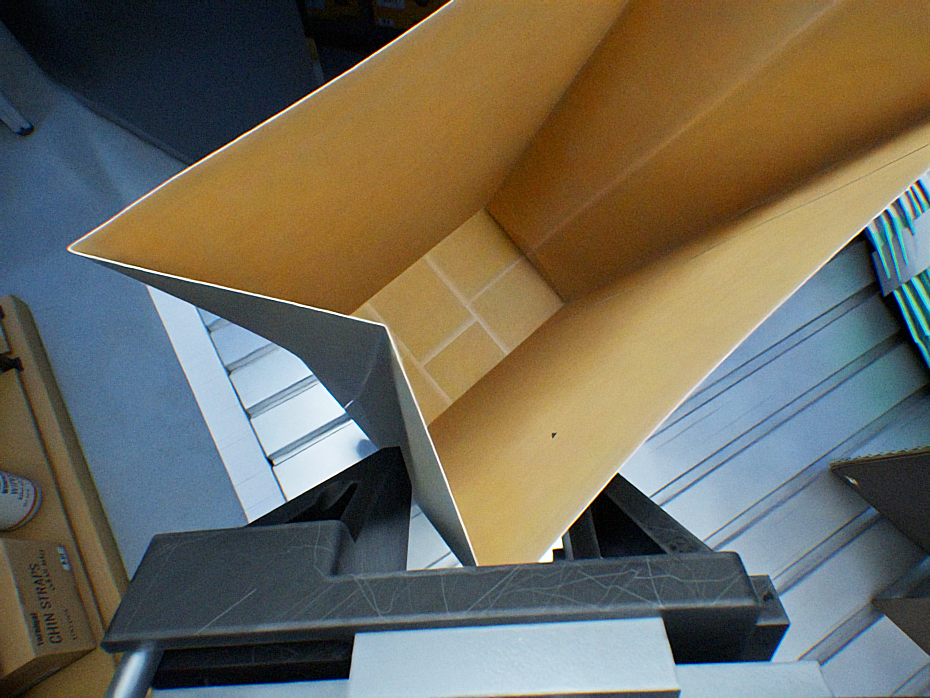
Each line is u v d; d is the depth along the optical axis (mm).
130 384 1357
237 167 87
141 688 76
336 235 164
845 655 378
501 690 66
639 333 149
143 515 1231
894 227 474
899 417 450
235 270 128
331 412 448
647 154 199
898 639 383
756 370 463
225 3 870
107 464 1277
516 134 236
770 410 449
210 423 447
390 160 136
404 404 89
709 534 410
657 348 124
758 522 413
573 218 271
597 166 232
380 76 93
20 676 938
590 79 212
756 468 430
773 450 435
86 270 1489
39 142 1671
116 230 79
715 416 447
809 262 100
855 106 148
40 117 1711
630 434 92
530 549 86
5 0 1368
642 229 252
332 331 102
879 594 394
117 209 1571
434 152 163
